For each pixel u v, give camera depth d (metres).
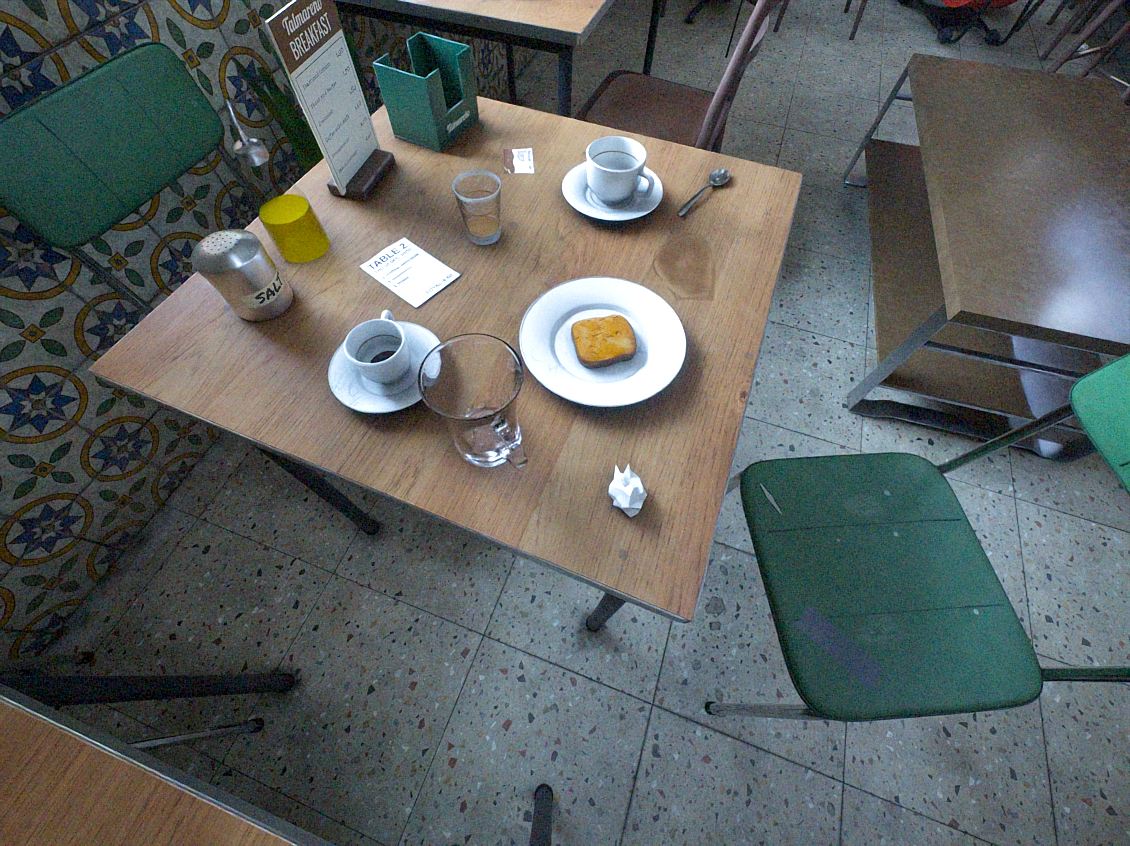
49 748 0.352
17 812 0.333
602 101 1.341
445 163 0.718
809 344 1.500
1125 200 1.184
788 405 1.385
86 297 0.910
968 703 0.636
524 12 0.980
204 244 0.493
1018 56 2.487
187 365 0.525
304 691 1.008
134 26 0.850
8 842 0.325
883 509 0.759
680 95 1.357
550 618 1.087
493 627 1.076
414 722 0.983
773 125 2.123
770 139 2.067
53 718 0.365
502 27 0.977
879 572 0.712
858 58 2.448
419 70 0.735
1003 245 1.093
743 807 0.923
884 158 1.734
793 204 0.683
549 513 0.448
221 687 0.796
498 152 0.734
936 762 0.964
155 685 0.663
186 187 1.020
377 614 1.086
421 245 0.628
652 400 0.512
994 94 1.431
